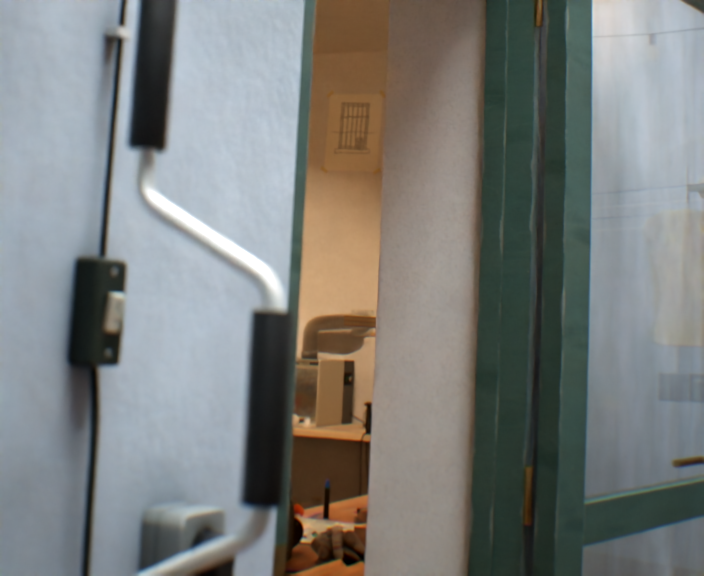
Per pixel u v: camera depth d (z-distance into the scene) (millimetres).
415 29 2200
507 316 1980
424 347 2059
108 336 910
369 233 6279
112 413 946
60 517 879
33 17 889
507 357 1964
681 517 2201
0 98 851
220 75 1125
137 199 995
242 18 1167
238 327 1129
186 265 1055
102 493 926
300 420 5843
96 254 941
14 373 846
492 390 1954
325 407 5790
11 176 857
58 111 909
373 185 6330
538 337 1999
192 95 1080
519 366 1952
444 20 2179
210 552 686
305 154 1274
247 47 1173
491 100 2068
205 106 1098
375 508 2029
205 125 1097
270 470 679
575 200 1994
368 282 6221
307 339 6150
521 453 1918
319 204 6437
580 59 2058
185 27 1075
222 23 1133
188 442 1041
